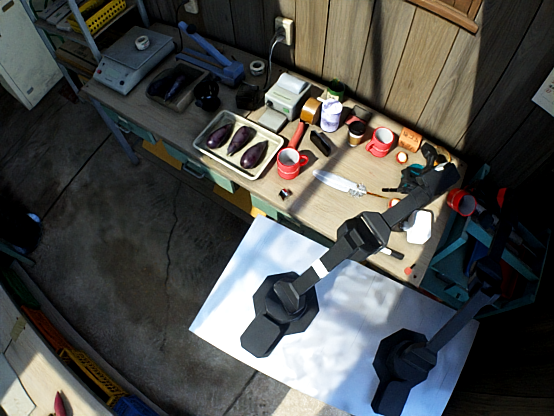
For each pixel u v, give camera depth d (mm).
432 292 1571
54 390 989
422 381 954
